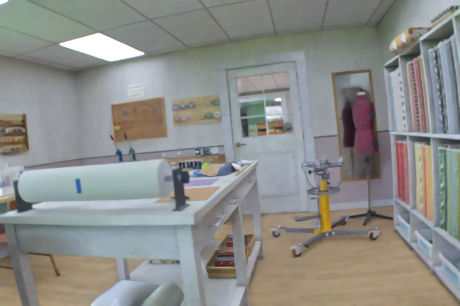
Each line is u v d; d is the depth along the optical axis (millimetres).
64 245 1292
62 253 1298
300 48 4317
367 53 4126
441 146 1987
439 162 2000
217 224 1340
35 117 4185
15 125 3805
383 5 3299
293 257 2896
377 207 4176
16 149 3771
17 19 2676
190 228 1151
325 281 2330
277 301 2134
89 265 3105
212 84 4611
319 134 4341
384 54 3957
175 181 1199
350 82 4199
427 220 2245
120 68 4903
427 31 2046
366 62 4138
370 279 2233
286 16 3608
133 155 4727
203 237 1275
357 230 3091
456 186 1785
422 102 2245
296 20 3771
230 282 2132
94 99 5035
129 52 4432
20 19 2692
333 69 4242
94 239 1255
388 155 4155
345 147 4271
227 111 4570
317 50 4270
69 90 4960
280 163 4484
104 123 5020
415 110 2399
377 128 4166
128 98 4899
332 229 3261
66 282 2686
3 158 3583
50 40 3428
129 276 2301
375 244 2901
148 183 1184
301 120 4383
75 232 1273
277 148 4477
